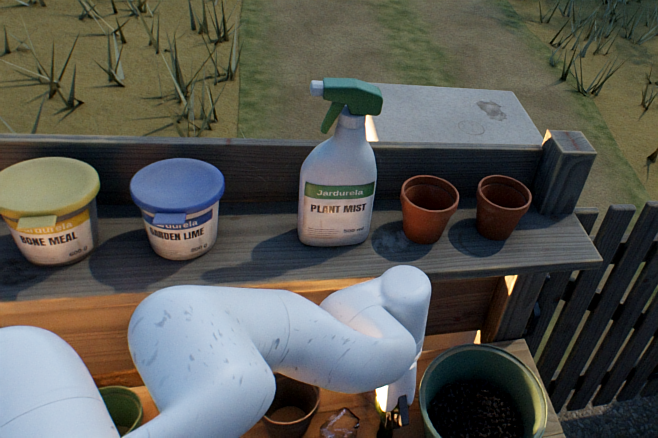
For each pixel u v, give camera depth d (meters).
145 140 0.766
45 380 0.421
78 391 0.430
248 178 0.846
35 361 0.429
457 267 0.868
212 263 0.765
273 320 0.550
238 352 0.466
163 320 0.468
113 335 0.956
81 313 0.907
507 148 0.969
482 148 0.951
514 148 0.975
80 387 0.435
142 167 0.783
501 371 1.092
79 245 0.701
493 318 1.225
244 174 0.839
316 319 0.602
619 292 1.649
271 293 0.578
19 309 0.663
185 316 0.472
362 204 0.804
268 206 0.876
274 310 0.557
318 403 0.929
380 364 0.645
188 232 0.724
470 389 1.107
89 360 0.975
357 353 0.619
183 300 0.483
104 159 0.759
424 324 0.801
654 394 2.183
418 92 1.300
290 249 0.817
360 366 0.624
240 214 0.848
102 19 3.422
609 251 1.506
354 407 1.035
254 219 0.847
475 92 1.367
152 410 0.946
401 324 0.765
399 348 0.672
